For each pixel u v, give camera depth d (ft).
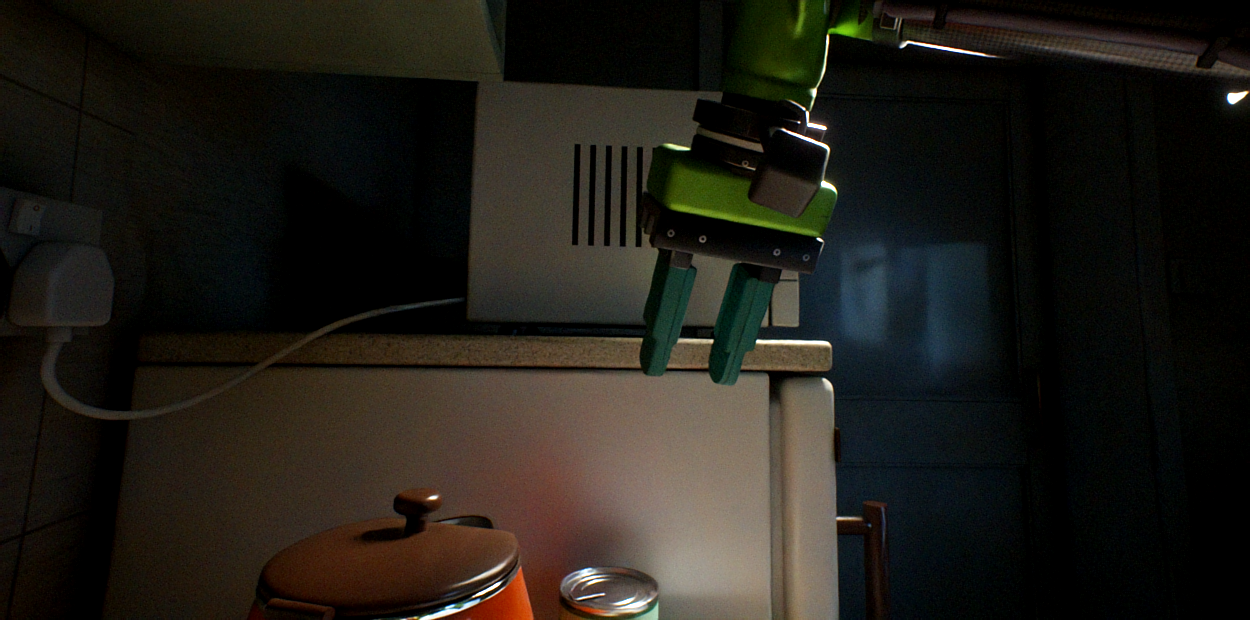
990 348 5.694
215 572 1.582
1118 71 0.771
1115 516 4.973
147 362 1.641
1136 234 4.854
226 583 1.581
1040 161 5.877
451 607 0.824
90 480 1.555
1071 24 0.739
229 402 1.629
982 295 5.745
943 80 5.898
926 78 5.888
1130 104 4.950
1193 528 4.650
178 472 1.602
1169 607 4.566
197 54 1.623
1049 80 5.760
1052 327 5.704
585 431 1.686
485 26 1.434
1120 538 4.931
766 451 1.717
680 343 1.734
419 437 1.653
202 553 1.585
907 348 5.637
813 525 1.703
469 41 1.509
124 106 1.627
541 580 1.636
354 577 0.836
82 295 1.270
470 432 1.664
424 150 4.545
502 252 1.922
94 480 1.604
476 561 0.905
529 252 1.930
